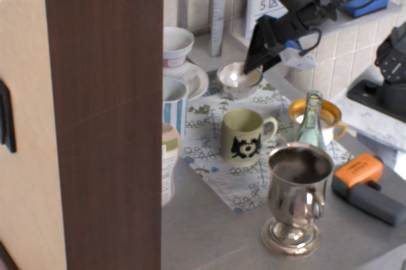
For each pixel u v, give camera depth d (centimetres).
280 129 174.7
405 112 186.9
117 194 98.0
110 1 83.4
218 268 145.8
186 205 157.2
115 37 86.0
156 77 91.7
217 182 162.0
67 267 100.0
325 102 169.7
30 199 104.1
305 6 174.2
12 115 99.7
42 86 87.5
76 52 84.5
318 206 137.0
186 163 166.0
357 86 193.6
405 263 161.9
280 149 145.1
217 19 186.4
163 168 145.6
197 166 165.3
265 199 158.9
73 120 88.8
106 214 98.8
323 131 165.0
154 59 90.2
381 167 161.8
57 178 92.6
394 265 159.3
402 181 164.1
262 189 160.9
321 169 145.5
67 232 97.0
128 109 92.0
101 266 103.1
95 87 88.1
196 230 152.4
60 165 91.2
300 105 169.6
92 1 82.3
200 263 146.5
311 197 140.8
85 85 87.2
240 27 209.0
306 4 173.0
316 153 145.3
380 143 190.6
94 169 94.0
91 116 89.8
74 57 84.7
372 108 188.9
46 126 90.4
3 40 93.9
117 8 84.3
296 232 149.4
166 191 148.9
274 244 149.3
